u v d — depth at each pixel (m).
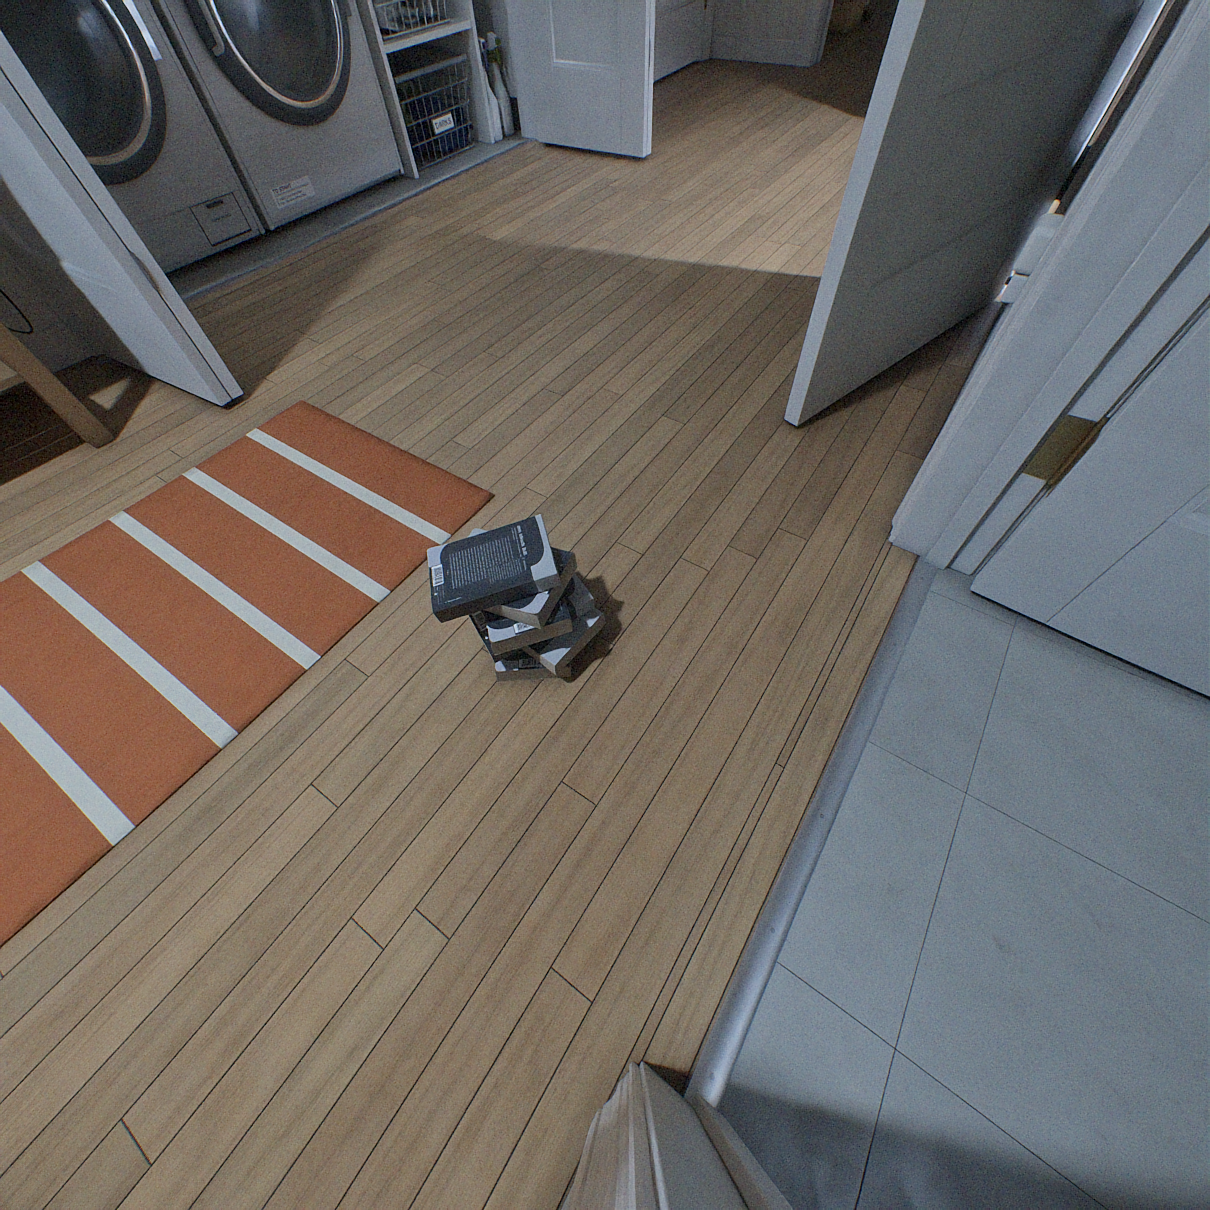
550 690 0.805
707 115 2.390
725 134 2.236
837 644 0.832
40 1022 0.601
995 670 0.797
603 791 0.717
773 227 1.708
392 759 0.753
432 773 0.739
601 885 0.653
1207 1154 0.514
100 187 0.939
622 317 1.420
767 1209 0.261
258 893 0.661
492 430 1.165
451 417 1.197
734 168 2.014
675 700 0.789
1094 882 0.638
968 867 0.650
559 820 0.698
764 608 0.875
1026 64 0.868
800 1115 0.532
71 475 1.128
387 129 1.946
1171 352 0.569
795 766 0.727
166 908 0.657
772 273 1.533
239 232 1.714
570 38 1.939
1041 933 0.611
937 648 0.822
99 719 0.800
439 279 1.586
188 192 1.580
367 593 0.917
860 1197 0.502
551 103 2.103
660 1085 0.478
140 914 0.654
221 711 0.800
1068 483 0.681
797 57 2.746
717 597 0.891
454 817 0.705
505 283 1.556
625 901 0.642
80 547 1.003
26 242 1.148
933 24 0.678
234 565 0.965
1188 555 0.656
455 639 0.863
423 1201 0.510
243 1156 0.533
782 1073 0.549
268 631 0.879
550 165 2.107
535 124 2.251
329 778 0.740
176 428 1.211
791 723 0.762
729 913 0.631
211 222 1.648
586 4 1.852
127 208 1.495
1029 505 0.772
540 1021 0.579
